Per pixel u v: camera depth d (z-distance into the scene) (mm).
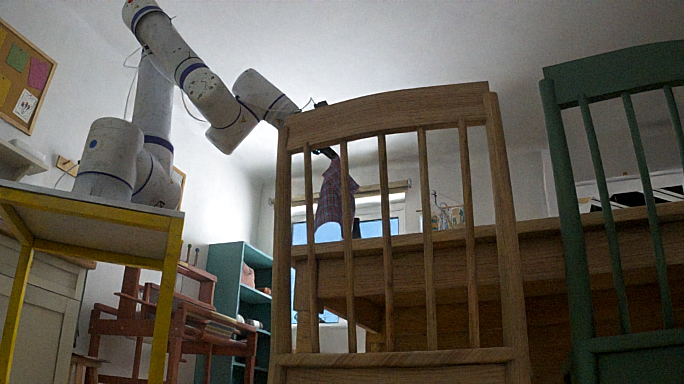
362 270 1100
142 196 1320
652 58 654
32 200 950
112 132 1201
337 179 1362
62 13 2505
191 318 2690
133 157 1235
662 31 2545
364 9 2603
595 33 2637
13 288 1177
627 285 1363
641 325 1363
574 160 3625
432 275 724
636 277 1280
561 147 686
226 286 3493
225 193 4012
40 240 1255
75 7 2528
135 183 1269
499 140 737
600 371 583
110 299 2687
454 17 2625
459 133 761
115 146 1193
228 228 3990
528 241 988
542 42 2755
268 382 744
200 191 3687
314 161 4229
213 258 3636
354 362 710
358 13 2633
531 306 1462
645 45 667
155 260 1365
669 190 4715
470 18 2624
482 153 3927
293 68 3091
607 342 585
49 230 1187
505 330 660
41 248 1249
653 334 563
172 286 1001
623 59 677
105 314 2631
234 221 4089
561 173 676
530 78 3078
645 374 557
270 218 4445
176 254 1030
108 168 1164
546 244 971
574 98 697
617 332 1384
